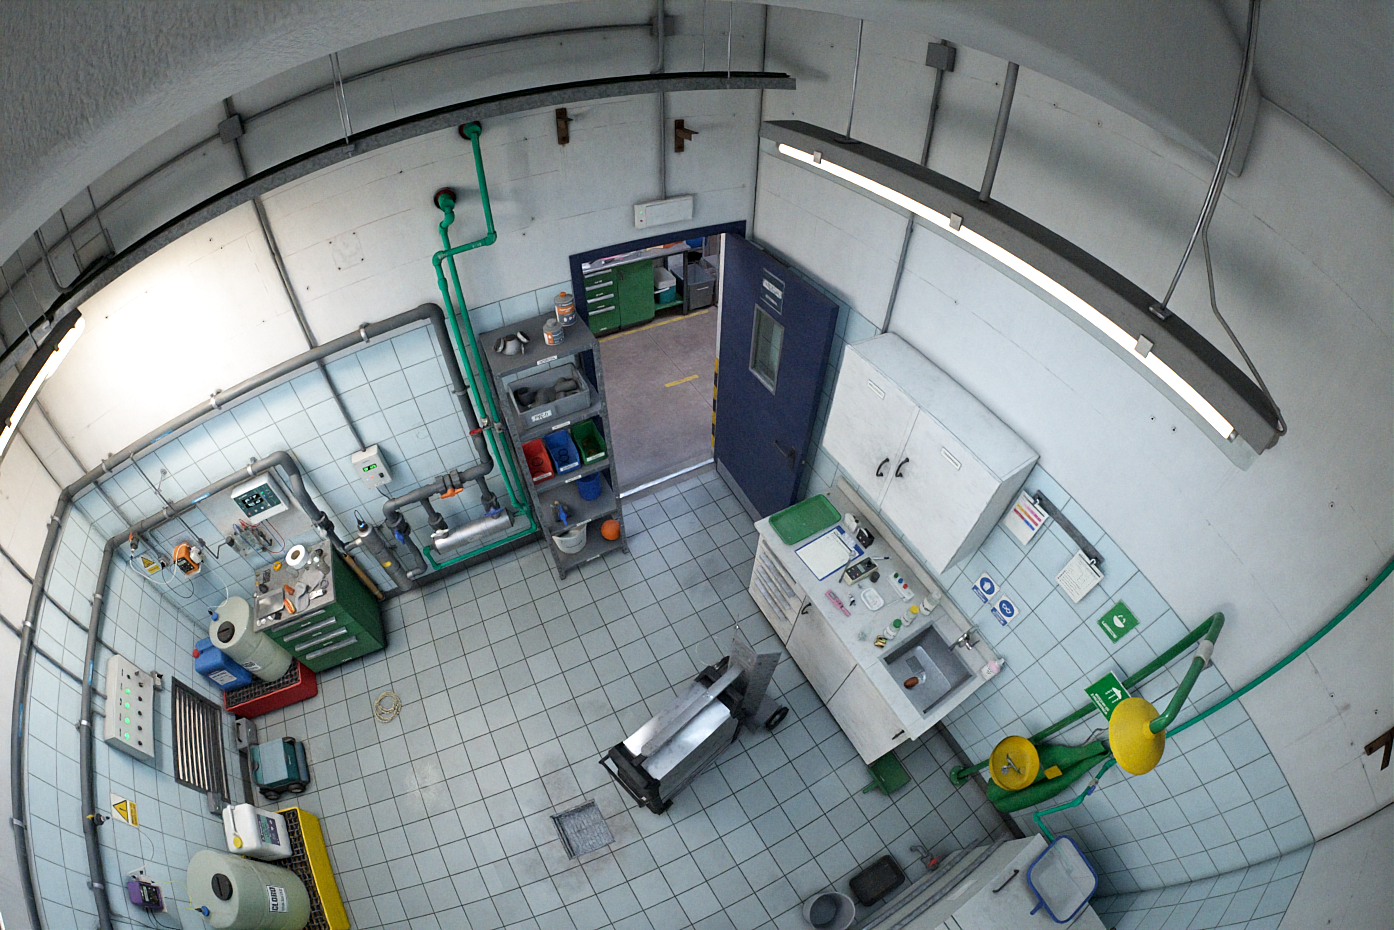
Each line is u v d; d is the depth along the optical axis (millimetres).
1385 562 463
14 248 119
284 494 2485
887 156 929
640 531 4016
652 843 2535
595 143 2164
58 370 1176
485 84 1717
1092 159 1095
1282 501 846
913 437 2008
